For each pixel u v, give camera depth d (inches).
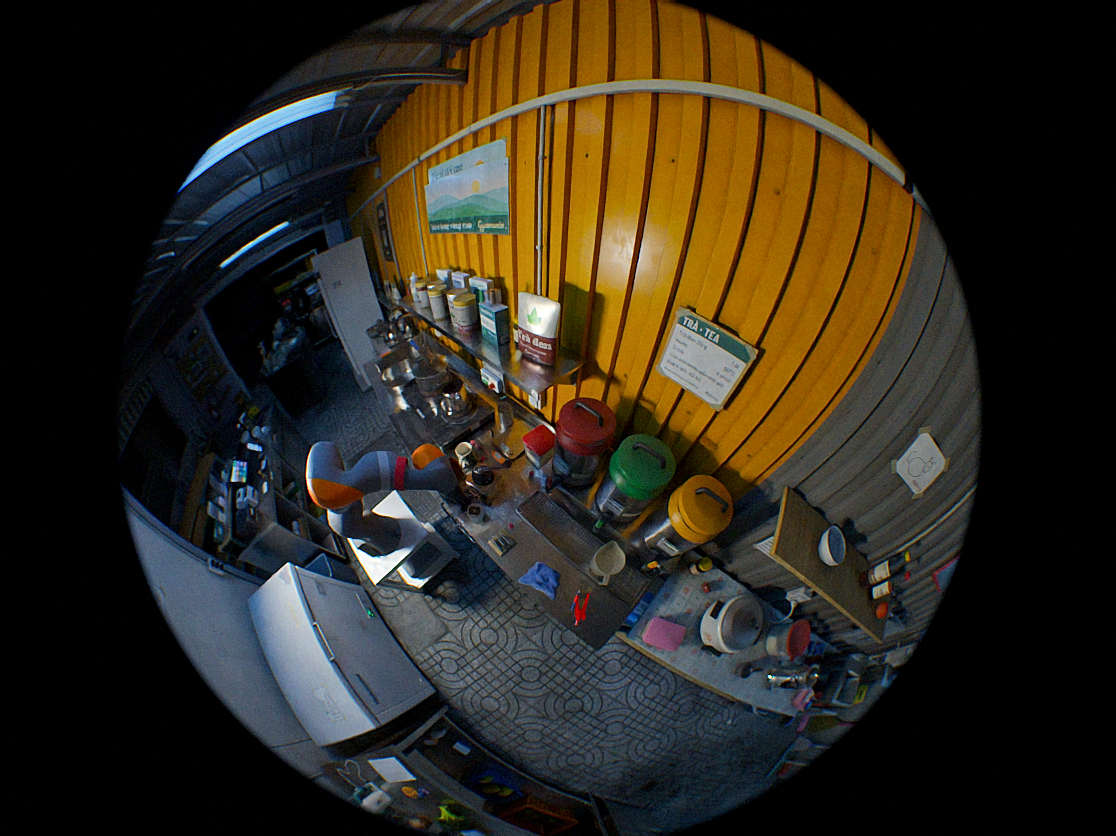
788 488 19.45
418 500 74.39
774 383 17.21
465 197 29.96
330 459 21.34
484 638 47.80
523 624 51.53
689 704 29.28
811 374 14.12
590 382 38.04
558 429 31.17
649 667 41.07
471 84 11.85
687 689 33.40
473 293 39.91
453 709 30.63
